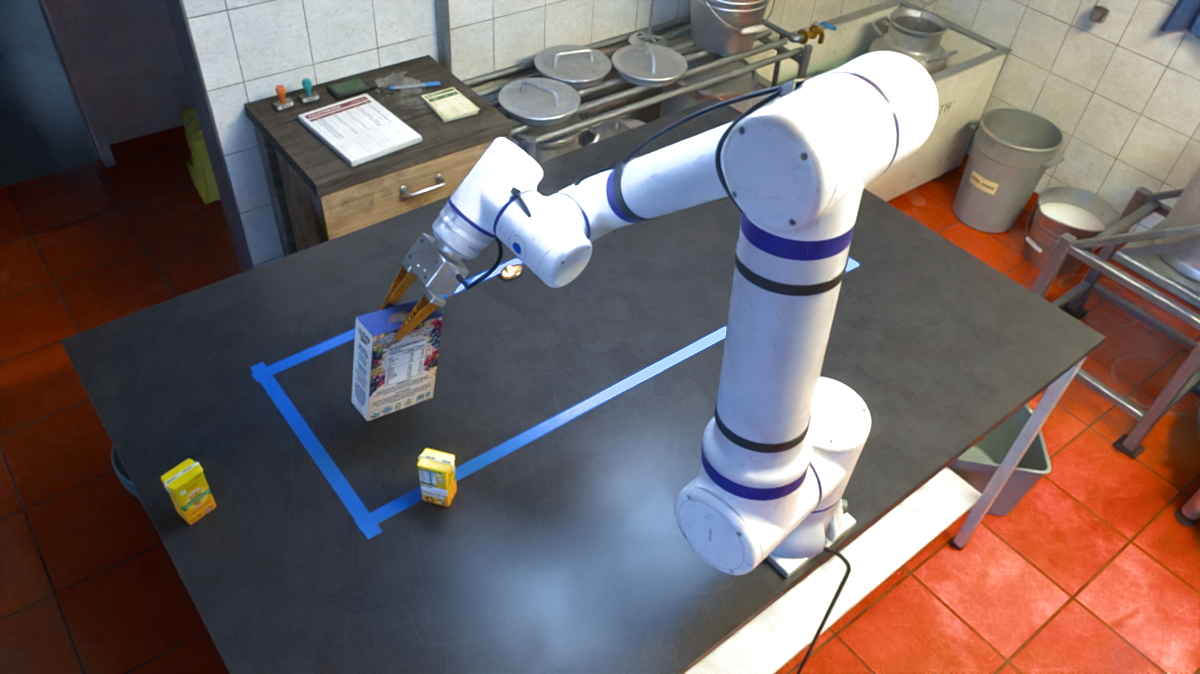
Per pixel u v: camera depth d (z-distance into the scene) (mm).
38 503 2555
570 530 1567
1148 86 3365
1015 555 2639
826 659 2363
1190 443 3010
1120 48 3392
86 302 3164
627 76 2804
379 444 1678
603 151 2467
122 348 1814
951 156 3972
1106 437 3006
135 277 3276
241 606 1424
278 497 1578
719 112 2665
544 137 2554
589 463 1677
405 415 1733
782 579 1523
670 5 3206
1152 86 3354
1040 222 3567
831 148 898
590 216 1446
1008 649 2417
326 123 2350
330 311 1932
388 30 2565
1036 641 2440
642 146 1343
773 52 3645
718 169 1148
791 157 901
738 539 1281
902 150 995
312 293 1970
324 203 2233
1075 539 2694
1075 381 3193
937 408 1838
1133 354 3318
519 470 1655
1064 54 3568
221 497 1570
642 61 2852
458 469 1647
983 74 3689
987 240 3785
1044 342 2007
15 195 3584
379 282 2011
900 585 2540
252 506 1561
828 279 1026
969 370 1926
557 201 1434
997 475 2400
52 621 2303
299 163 2234
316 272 2022
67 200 3582
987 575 2583
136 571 2420
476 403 1767
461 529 1554
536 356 1873
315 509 1565
